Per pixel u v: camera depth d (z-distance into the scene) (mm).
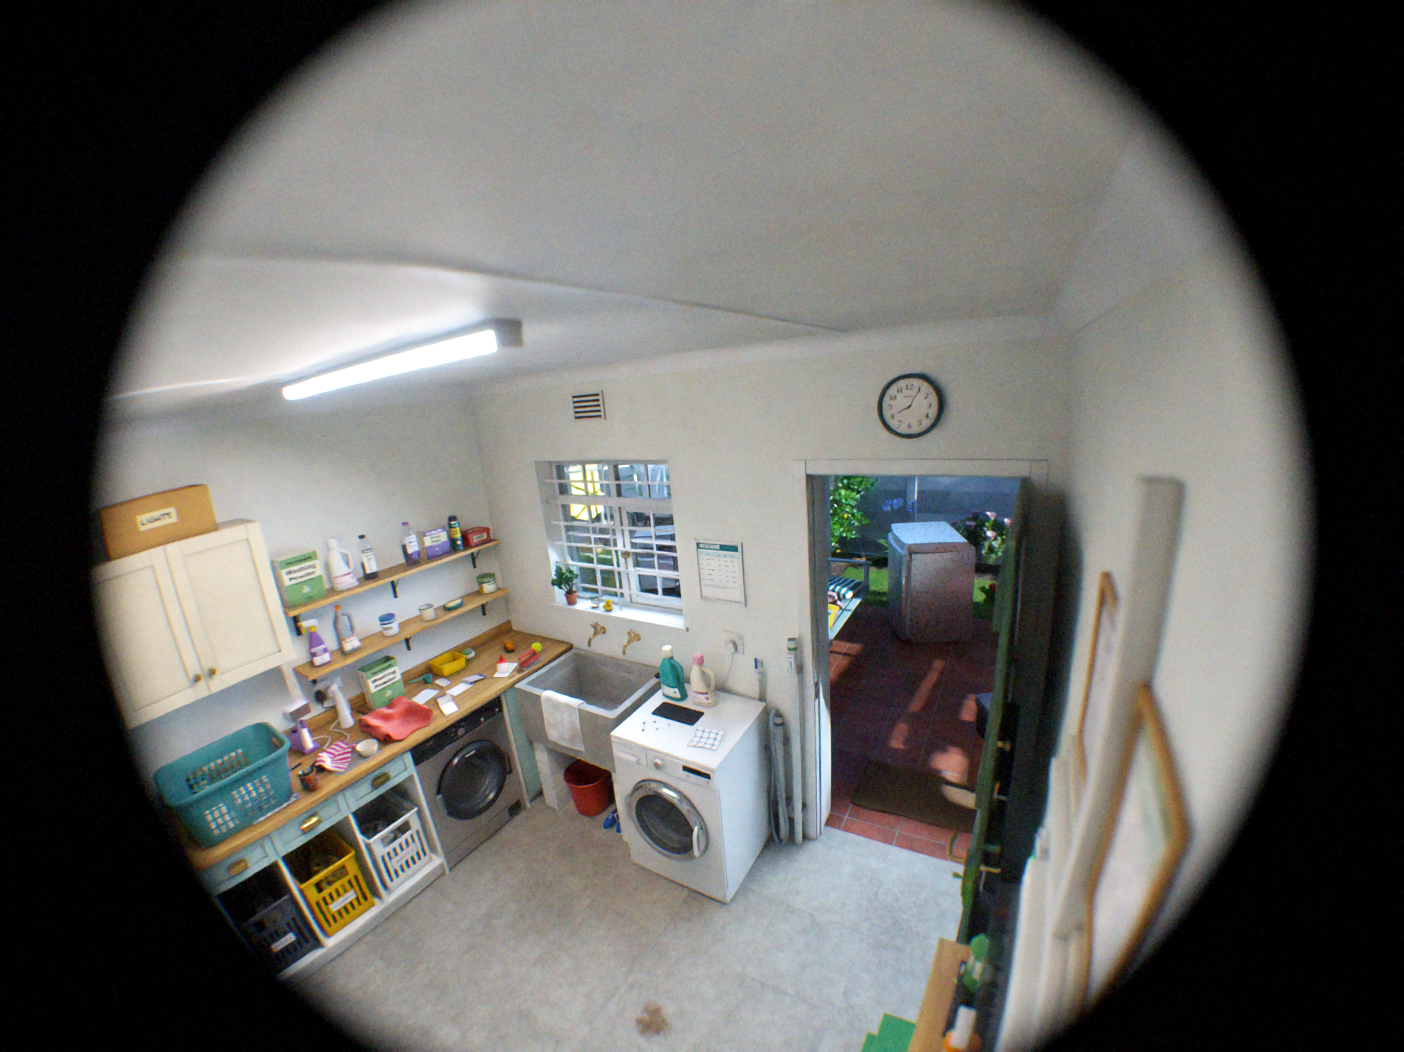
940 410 1995
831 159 418
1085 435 1316
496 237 544
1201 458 445
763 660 2751
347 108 257
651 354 2394
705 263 765
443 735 2751
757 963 2202
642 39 243
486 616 3635
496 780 3040
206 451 2183
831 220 594
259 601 2187
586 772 3355
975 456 2001
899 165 434
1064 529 1764
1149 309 639
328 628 2729
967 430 1992
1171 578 525
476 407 3403
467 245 557
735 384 2437
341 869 2437
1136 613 548
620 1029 1944
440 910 2538
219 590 2042
